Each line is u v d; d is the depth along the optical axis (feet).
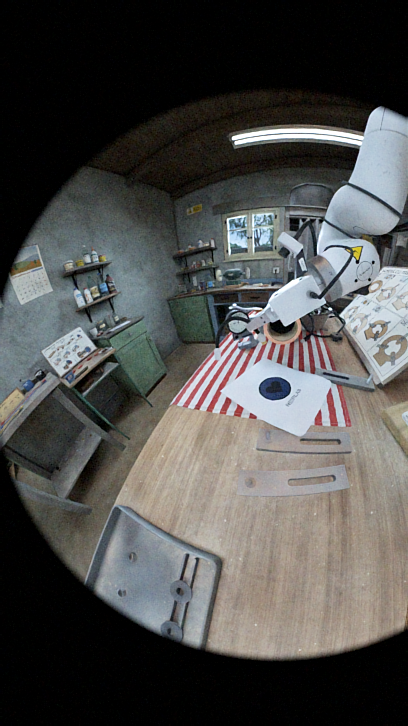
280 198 3.731
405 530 0.248
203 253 5.613
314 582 0.178
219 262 5.960
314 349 1.241
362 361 1.120
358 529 0.301
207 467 0.493
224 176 2.853
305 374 0.934
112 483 1.827
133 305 3.972
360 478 0.454
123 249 2.630
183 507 0.350
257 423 0.679
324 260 0.507
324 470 0.472
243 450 0.568
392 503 0.346
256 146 1.609
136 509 0.285
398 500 0.348
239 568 0.215
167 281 5.441
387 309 1.033
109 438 2.227
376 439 0.585
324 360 1.108
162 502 0.343
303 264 0.561
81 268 1.380
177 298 5.622
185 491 0.400
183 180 2.544
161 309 5.571
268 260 5.806
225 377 0.936
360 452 0.544
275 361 1.086
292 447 0.554
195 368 5.757
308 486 0.428
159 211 3.158
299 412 0.722
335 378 0.886
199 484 0.433
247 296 5.327
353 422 0.673
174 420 0.655
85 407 2.374
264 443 0.567
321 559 0.239
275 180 3.140
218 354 0.949
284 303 0.544
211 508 0.369
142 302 4.377
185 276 6.445
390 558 0.186
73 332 1.775
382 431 0.615
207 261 5.913
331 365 1.058
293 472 0.472
